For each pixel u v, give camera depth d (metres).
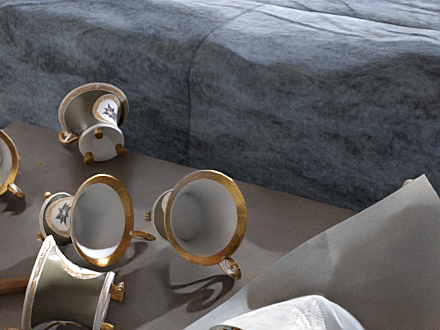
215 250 0.843
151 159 1.073
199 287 0.828
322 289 0.810
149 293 0.822
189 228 0.884
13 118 1.360
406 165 0.992
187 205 0.884
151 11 1.228
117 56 1.187
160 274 0.850
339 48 1.083
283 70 1.067
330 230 0.812
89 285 0.744
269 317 0.635
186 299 0.812
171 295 0.818
